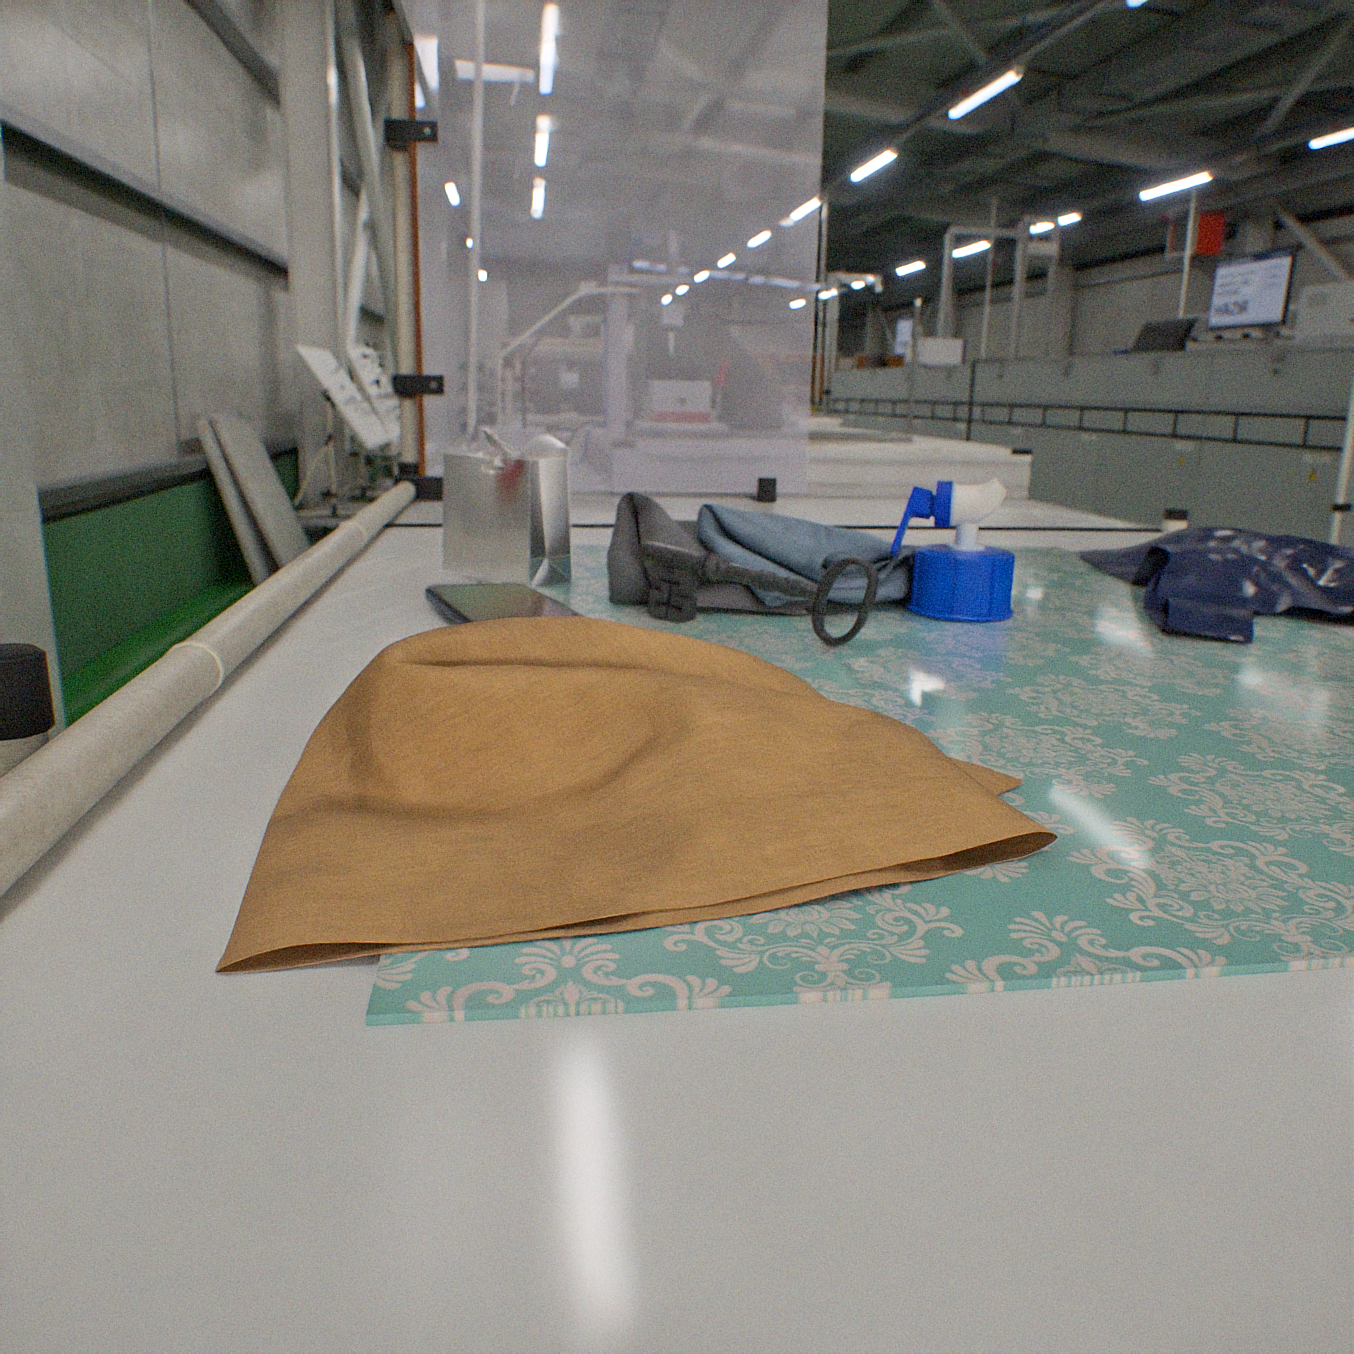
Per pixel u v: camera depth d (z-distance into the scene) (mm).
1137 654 677
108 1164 218
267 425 8220
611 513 1432
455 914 318
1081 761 472
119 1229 200
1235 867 365
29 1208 204
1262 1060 261
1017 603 839
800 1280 194
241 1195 211
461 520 901
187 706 493
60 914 322
